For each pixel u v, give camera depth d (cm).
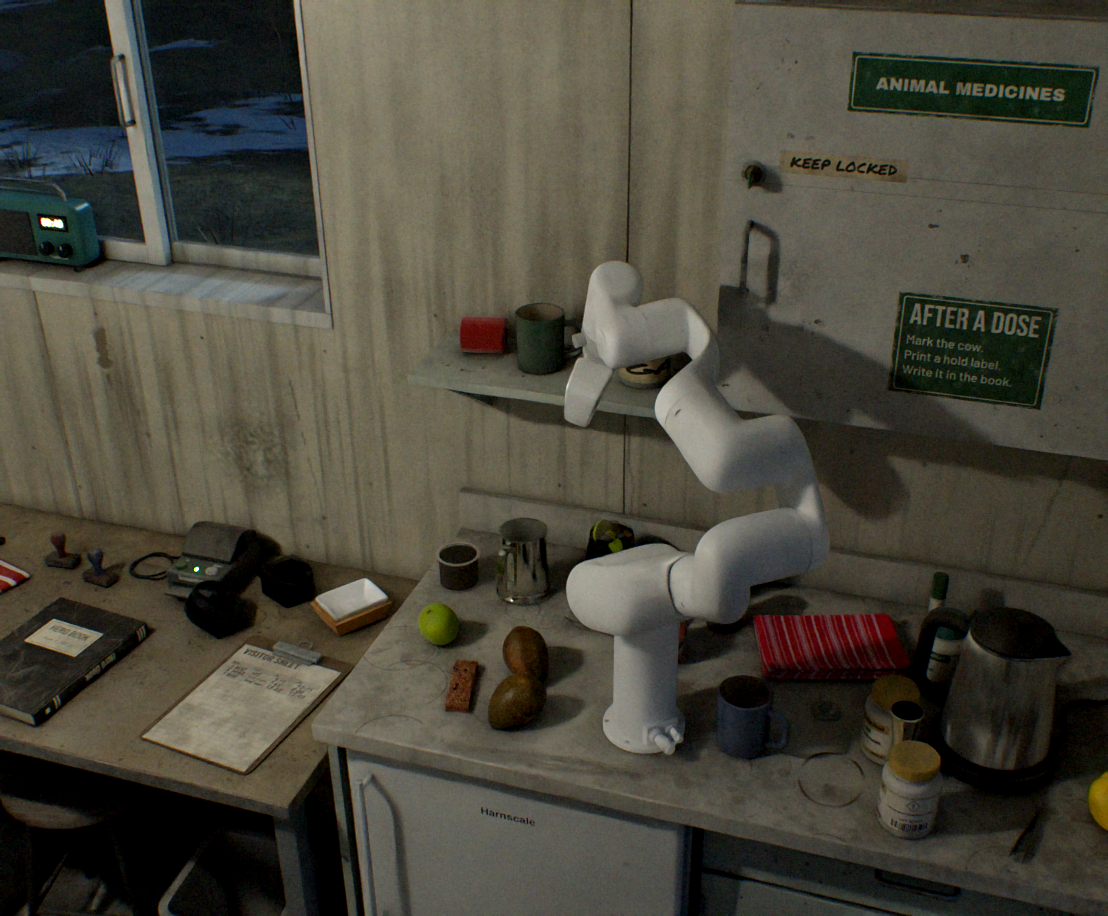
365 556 263.3
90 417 269.0
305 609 252.8
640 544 238.8
